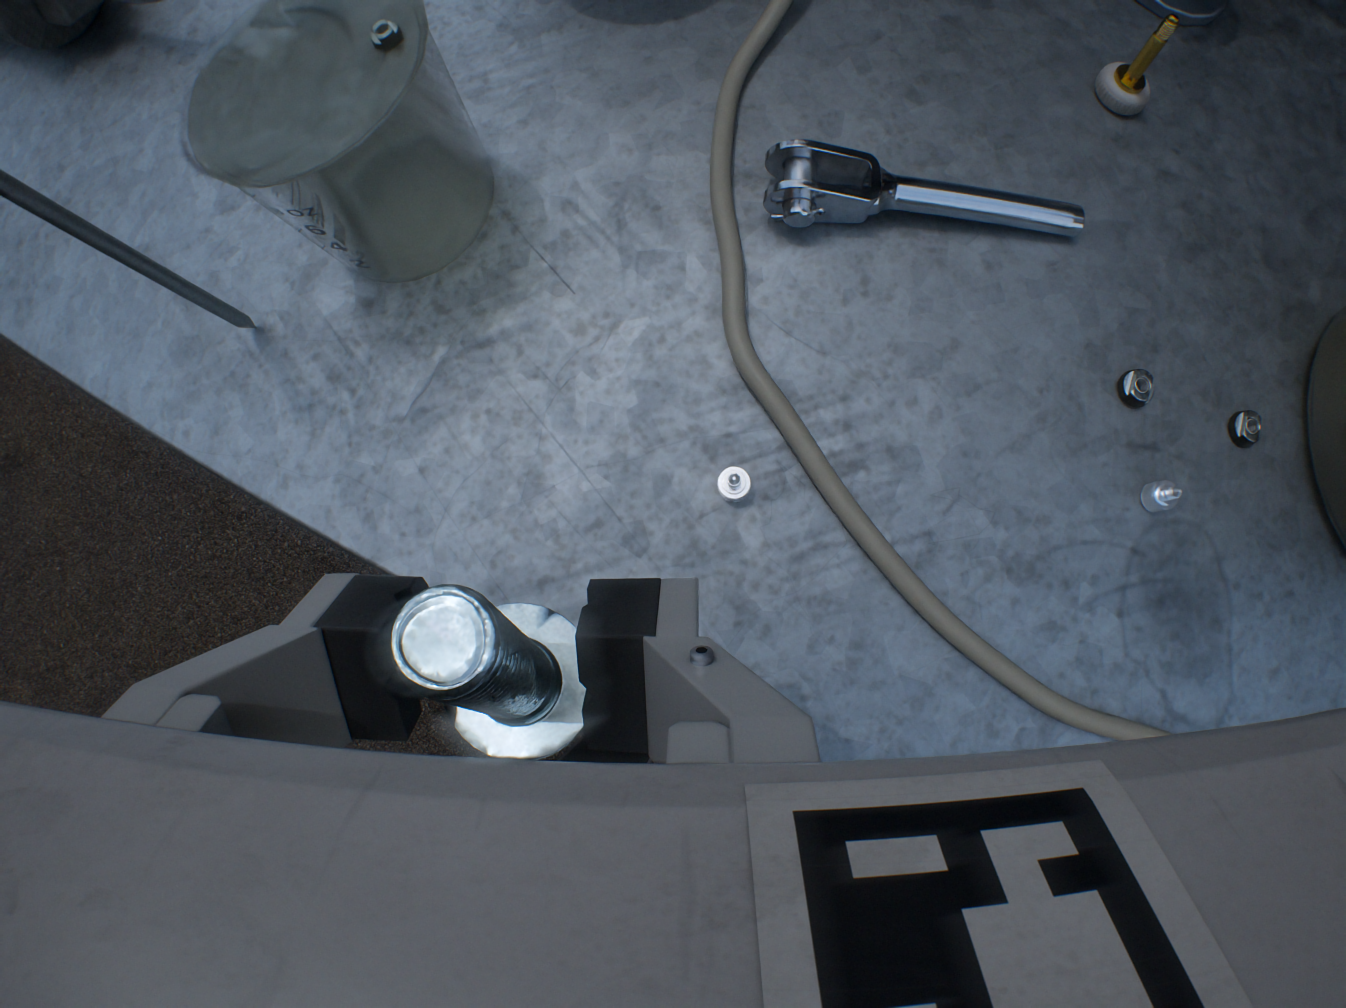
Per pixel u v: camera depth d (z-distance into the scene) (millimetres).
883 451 252
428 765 53
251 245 275
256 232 276
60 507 1247
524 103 275
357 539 258
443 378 263
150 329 274
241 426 266
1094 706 238
